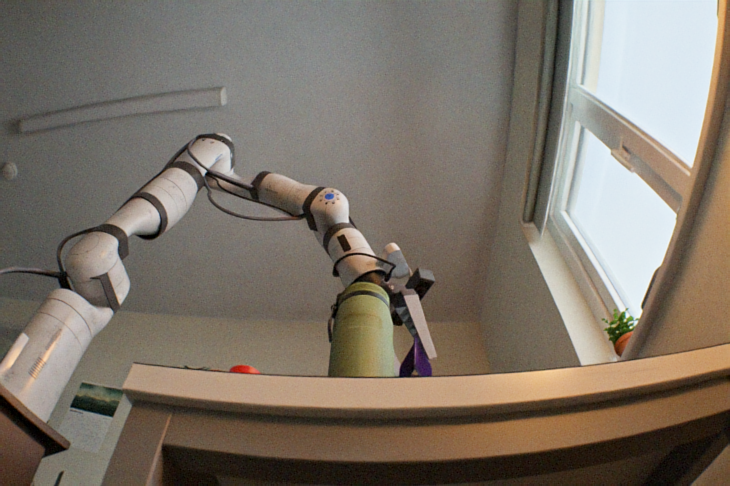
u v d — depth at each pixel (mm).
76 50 1628
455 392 323
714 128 539
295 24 1617
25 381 386
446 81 1730
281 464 290
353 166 1946
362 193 2015
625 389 307
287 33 1637
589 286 1297
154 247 2206
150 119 1829
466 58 1673
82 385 1944
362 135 1869
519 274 1715
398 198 2024
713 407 280
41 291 2436
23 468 322
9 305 2440
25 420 351
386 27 1620
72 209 2089
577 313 1271
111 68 1689
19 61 1623
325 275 2265
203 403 320
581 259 1394
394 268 707
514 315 1764
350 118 1829
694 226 632
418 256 2189
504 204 1940
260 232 2139
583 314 1265
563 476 384
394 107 1799
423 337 646
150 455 279
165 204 731
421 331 650
